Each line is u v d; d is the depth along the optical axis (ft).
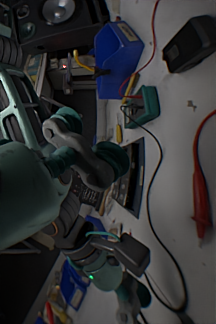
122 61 0.696
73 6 1.274
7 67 0.562
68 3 1.331
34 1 1.718
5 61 0.605
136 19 0.443
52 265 1.164
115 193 0.687
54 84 3.286
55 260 1.208
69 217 0.315
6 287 1.195
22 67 5.324
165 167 0.271
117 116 1.219
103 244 0.171
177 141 0.226
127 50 0.579
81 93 2.863
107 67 0.869
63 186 0.370
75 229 0.303
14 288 1.118
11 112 0.512
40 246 1.580
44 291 0.854
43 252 1.451
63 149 0.210
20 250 1.509
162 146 0.324
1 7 0.603
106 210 0.840
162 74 0.328
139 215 0.334
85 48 3.292
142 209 0.332
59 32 1.612
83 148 0.178
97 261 0.164
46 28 1.802
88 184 0.166
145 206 0.319
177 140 0.227
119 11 0.651
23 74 0.639
